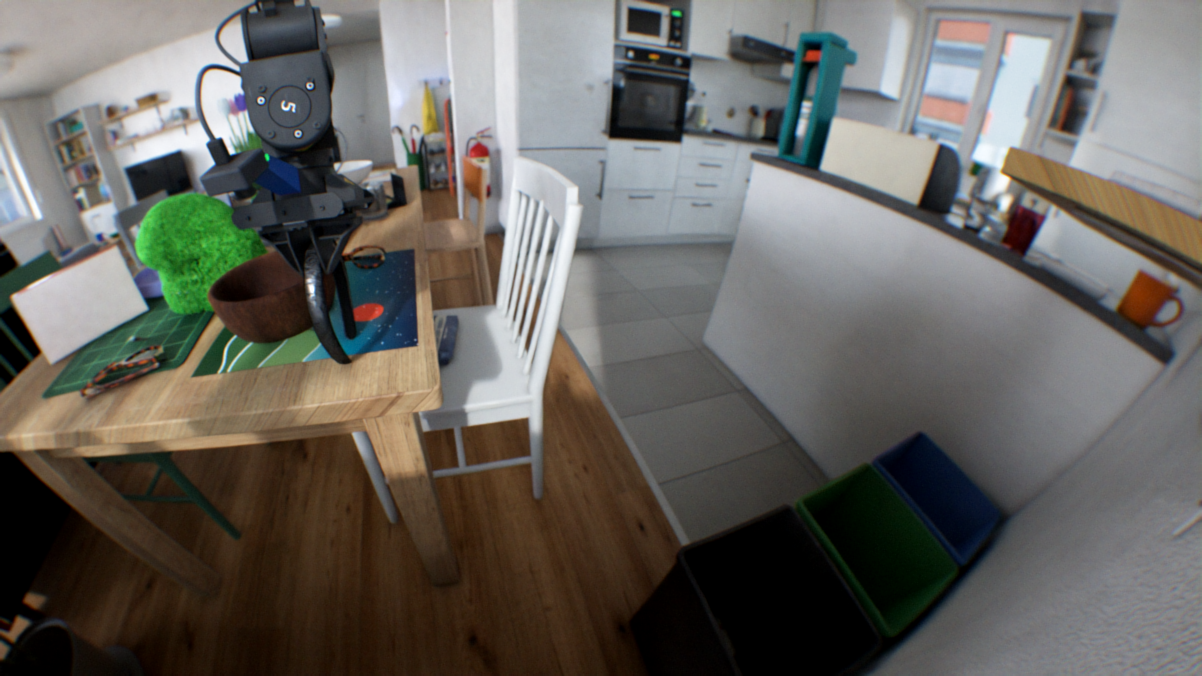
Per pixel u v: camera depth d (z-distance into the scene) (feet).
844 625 1.249
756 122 8.175
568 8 5.127
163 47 9.325
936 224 1.802
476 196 4.184
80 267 1.513
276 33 0.737
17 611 1.641
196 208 1.596
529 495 3.487
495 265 7.902
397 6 10.564
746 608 2.010
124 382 1.304
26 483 2.159
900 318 2.289
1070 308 0.898
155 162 11.357
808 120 2.847
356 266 2.089
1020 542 0.830
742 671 1.929
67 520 2.894
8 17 3.167
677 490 3.379
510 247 3.135
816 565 1.508
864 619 1.144
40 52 5.267
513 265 3.075
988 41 2.789
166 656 2.037
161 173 11.685
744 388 4.489
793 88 2.874
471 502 3.451
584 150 6.827
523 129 6.421
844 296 2.871
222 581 2.677
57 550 2.568
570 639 2.373
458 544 3.097
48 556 2.482
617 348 5.351
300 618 2.497
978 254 1.518
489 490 3.556
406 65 11.983
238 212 0.913
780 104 8.255
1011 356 1.342
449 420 2.581
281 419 1.222
